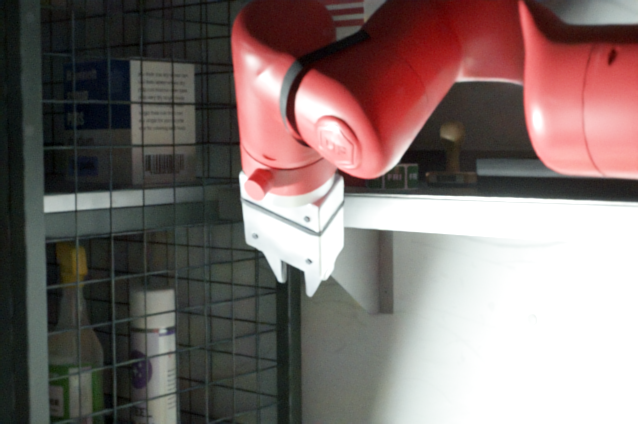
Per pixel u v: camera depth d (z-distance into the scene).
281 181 0.811
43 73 1.986
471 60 0.766
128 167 1.454
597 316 1.313
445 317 1.453
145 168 1.462
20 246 1.215
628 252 1.284
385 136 0.700
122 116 1.459
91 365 1.633
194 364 1.768
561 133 0.624
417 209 1.158
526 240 1.370
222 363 1.726
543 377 1.364
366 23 0.756
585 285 1.321
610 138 0.607
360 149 0.705
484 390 1.420
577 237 1.041
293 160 0.796
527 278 1.371
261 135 0.785
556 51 0.627
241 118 0.796
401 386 1.505
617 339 1.298
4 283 1.238
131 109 1.443
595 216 1.028
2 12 1.216
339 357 1.573
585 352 1.326
